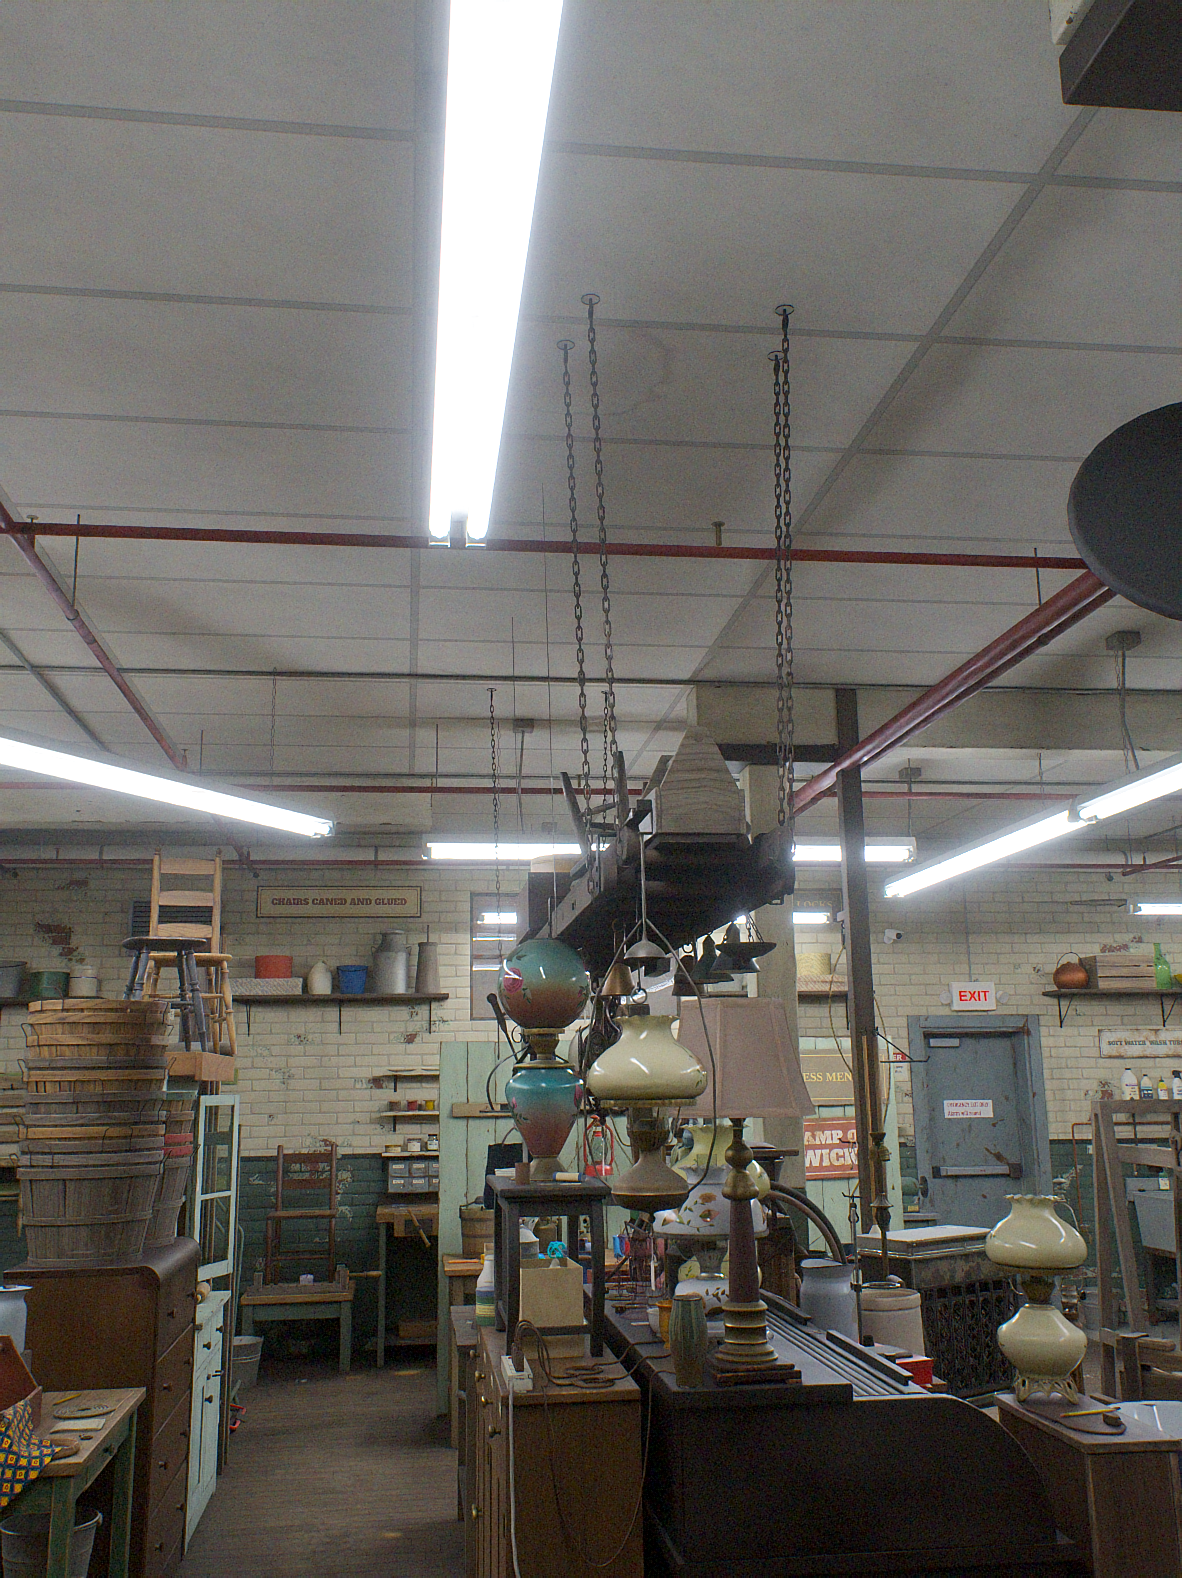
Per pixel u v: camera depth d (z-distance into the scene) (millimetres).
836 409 3746
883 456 4032
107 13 2346
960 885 10349
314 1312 8527
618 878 3352
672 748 7499
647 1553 3705
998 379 3603
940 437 3920
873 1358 3132
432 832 9862
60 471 4051
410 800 8050
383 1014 9627
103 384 3558
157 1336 4521
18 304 3197
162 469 4046
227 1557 5181
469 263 1982
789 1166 5901
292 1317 8506
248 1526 5540
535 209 2875
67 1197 4537
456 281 1929
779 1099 2879
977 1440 2835
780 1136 5923
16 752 4623
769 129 2648
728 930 3115
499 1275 3762
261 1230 9235
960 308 3269
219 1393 6110
